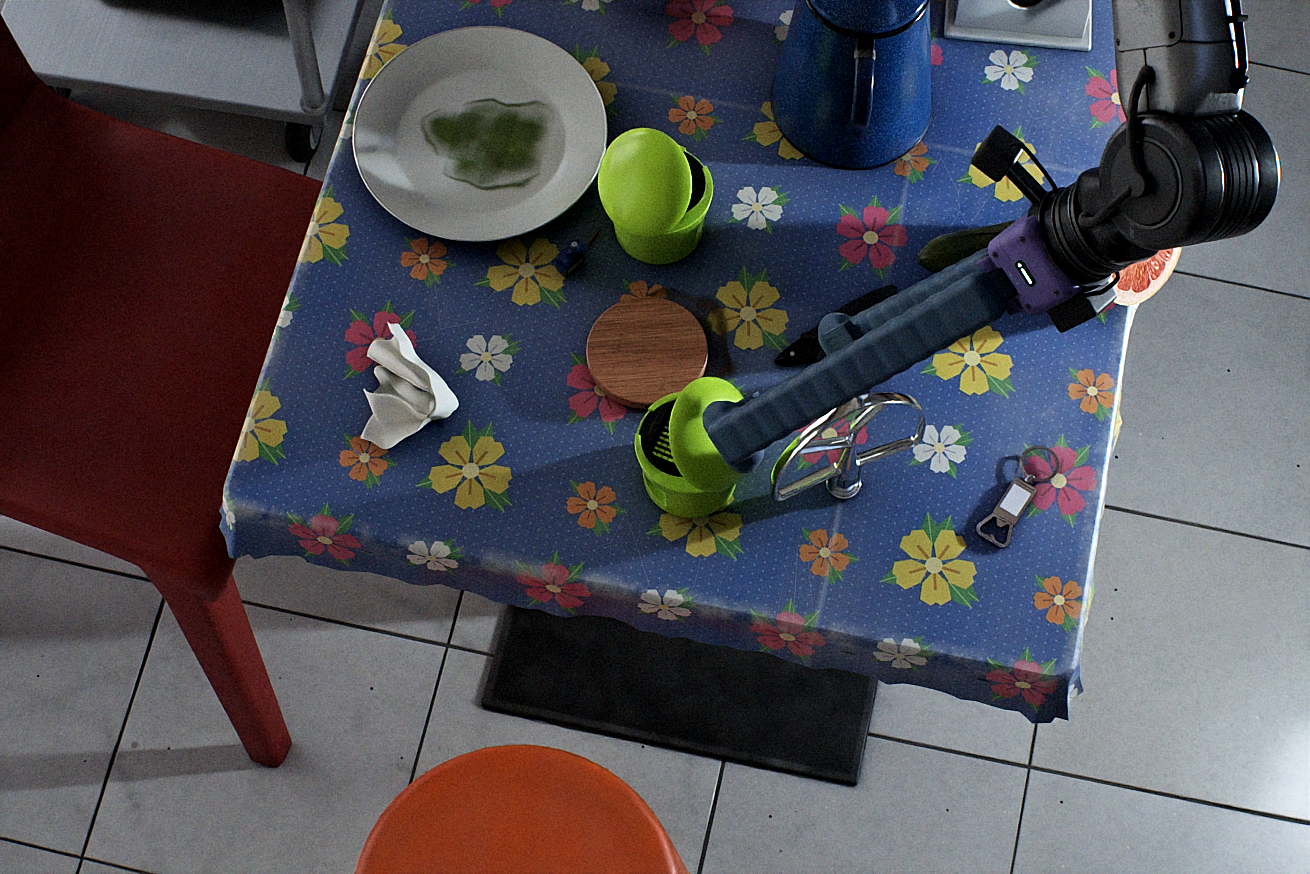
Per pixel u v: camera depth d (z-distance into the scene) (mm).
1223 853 2634
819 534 1977
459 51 2165
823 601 1952
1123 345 2056
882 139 2102
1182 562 2786
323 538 1988
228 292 2426
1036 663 1929
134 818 2644
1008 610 1949
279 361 2044
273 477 1997
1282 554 2790
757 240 2097
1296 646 2741
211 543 2301
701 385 1905
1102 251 1552
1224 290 2943
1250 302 2936
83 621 2745
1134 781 2670
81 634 2739
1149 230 1501
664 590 1955
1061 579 1961
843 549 1972
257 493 1990
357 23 2949
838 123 2082
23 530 2794
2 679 2714
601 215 2107
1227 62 1487
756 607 1949
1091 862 2630
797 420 1731
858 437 2016
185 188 2481
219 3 2937
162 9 2933
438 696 2710
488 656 2732
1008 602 1952
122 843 2632
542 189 2111
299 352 2047
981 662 1930
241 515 1987
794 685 2710
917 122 2117
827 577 1961
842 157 2118
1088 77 2174
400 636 2743
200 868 2621
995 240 1603
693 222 2032
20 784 2660
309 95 2836
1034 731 2698
